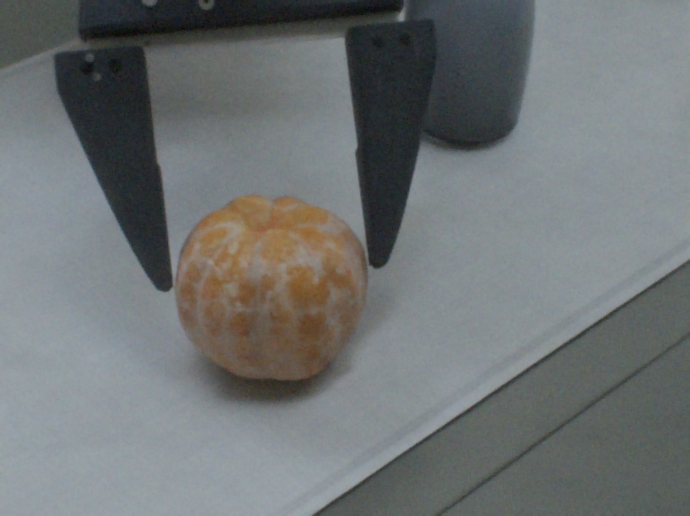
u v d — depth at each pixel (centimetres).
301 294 48.7
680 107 66.6
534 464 49.1
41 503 48.0
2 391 52.3
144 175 50.8
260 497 47.9
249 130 65.8
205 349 50.9
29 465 49.4
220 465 49.1
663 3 74.5
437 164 63.4
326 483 48.4
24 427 50.8
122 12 50.8
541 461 49.2
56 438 50.3
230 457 49.4
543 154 63.8
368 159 51.6
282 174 63.0
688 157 63.4
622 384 52.2
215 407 51.4
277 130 65.8
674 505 47.6
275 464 49.1
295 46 71.8
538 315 55.1
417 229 59.6
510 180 62.3
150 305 56.0
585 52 70.8
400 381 52.3
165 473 48.9
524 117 66.2
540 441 50.1
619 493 48.0
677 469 48.9
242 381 52.4
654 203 60.7
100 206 61.3
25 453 49.8
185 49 52.2
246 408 51.3
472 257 58.0
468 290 56.4
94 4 50.9
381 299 56.0
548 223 59.7
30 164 63.9
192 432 50.4
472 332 54.4
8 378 52.8
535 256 58.0
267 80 69.3
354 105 52.4
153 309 55.8
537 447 49.7
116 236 59.6
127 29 51.0
